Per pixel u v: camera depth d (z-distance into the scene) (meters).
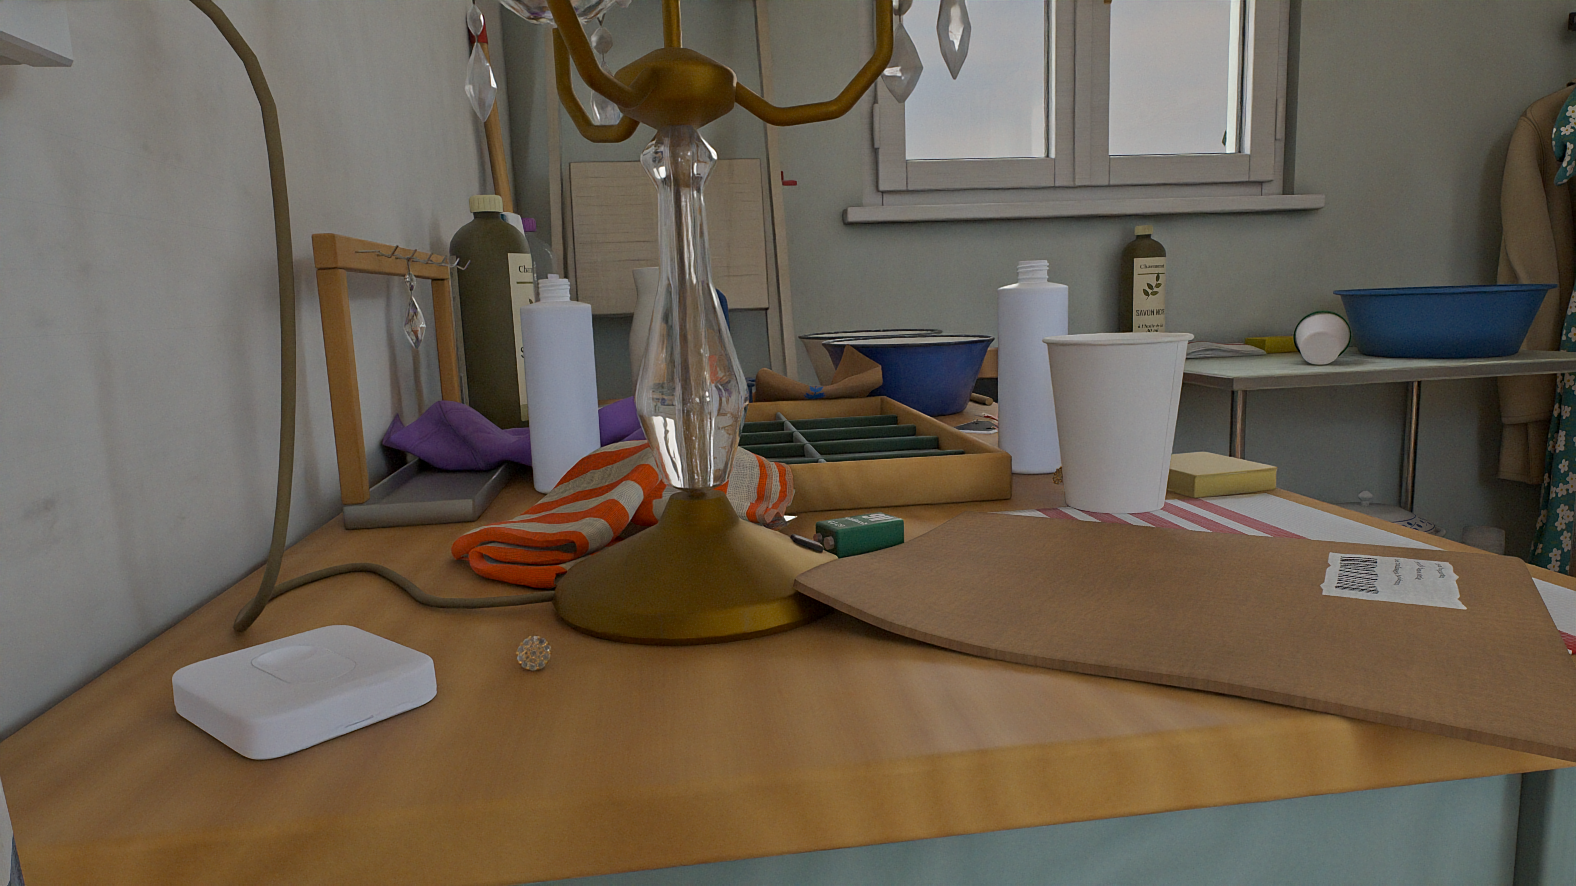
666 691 0.359
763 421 0.950
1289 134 2.005
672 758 0.307
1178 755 0.311
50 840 0.272
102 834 0.274
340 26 0.809
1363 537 0.525
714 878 0.350
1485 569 0.447
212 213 0.553
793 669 0.376
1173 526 0.566
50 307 0.401
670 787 0.291
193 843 0.274
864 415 1.040
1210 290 2.010
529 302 1.057
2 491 0.365
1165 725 0.316
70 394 0.411
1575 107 1.770
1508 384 1.952
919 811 0.302
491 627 0.439
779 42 1.823
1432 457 2.136
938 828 0.303
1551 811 0.380
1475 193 2.055
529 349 0.724
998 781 0.304
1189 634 0.380
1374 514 1.904
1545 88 2.041
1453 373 1.599
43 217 0.400
